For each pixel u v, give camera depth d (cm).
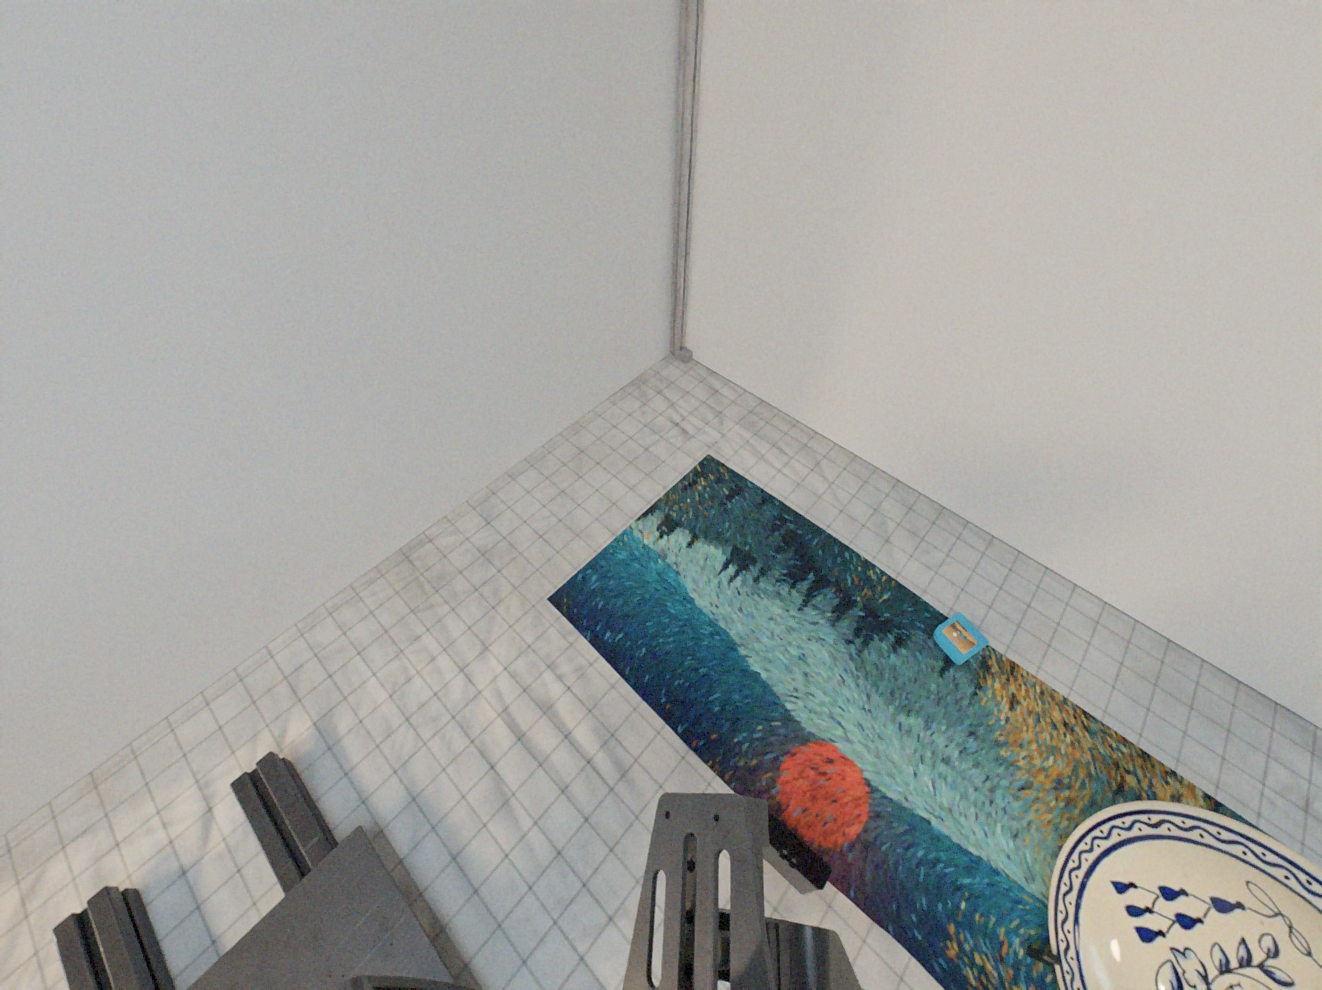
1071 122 46.8
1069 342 56.1
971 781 56.2
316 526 61.6
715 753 57.8
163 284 40.7
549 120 57.7
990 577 71.3
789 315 78.7
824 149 62.4
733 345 89.9
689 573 71.3
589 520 76.5
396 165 48.7
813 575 71.2
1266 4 36.9
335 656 64.1
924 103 53.4
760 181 70.2
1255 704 61.5
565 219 66.0
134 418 43.6
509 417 76.4
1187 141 42.8
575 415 87.7
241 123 39.4
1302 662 57.5
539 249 65.4
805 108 61.3
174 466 47.6
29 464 40.2
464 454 73.4
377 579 70.4
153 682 56.4
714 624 66.8
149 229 38.6
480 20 47.8
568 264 70.1
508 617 67.3
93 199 35.8
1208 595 60.3
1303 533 51.4
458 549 73.4
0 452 38.7
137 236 38.3
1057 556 70.4
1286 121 39.0
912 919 49.2
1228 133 41.2
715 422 88.8
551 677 62.7
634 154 69.0
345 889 46.7
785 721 59.8
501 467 80.5
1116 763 57.5
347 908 45.9
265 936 44.7
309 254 47.1
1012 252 55.2
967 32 48.3
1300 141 39.1
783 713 60.4
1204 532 57.1
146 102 35.4
